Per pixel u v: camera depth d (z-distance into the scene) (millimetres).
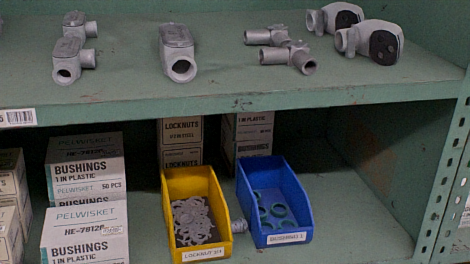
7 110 577
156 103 615
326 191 1032
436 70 730
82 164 834
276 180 1022
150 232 895
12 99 593
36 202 972
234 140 1023
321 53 793
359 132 1078
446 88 703
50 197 850
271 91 643
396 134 934
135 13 1003
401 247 880
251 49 804
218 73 697
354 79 688
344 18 905
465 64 739
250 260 836
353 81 681
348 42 759
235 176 1065
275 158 995
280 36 785
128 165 1104
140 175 1068
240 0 1041
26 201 875
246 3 1047
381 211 975
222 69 712
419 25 843
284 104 657
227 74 694
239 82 666
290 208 962
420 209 876
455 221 834
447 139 744
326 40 862
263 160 992
